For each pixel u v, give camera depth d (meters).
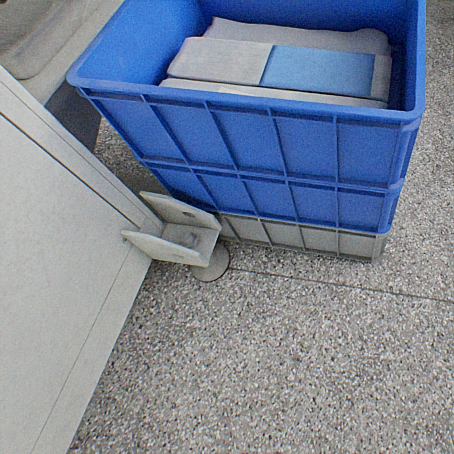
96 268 0.519
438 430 0.611
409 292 0.738
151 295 0.734
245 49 0.568
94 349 0.535
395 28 0.639
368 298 0.731
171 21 0.588
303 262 0.772
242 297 0.732
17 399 0.417
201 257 0.616
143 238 0.563
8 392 0.405
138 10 0.507
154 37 0.549
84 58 0.427
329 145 0.447
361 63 0.550
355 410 0.627
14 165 0.382
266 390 0.643
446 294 0.736
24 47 0.427
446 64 1.122
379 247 0.716
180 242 0.658
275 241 0.773
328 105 0.385
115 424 0.615
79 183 0.471
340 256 0.767
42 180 0.417
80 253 0.486
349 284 0.747
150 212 0.635
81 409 0.523
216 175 0.542
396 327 0.701
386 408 0.628
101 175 0.509
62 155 0.441
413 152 0.934
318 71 0.540
